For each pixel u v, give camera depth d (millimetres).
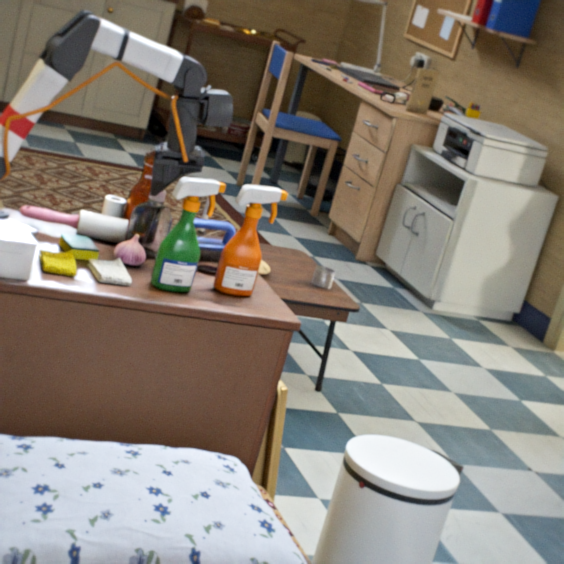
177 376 2382
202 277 2533
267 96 8005
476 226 5466
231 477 2212
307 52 7984
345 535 2691
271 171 7533
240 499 2138
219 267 2465
